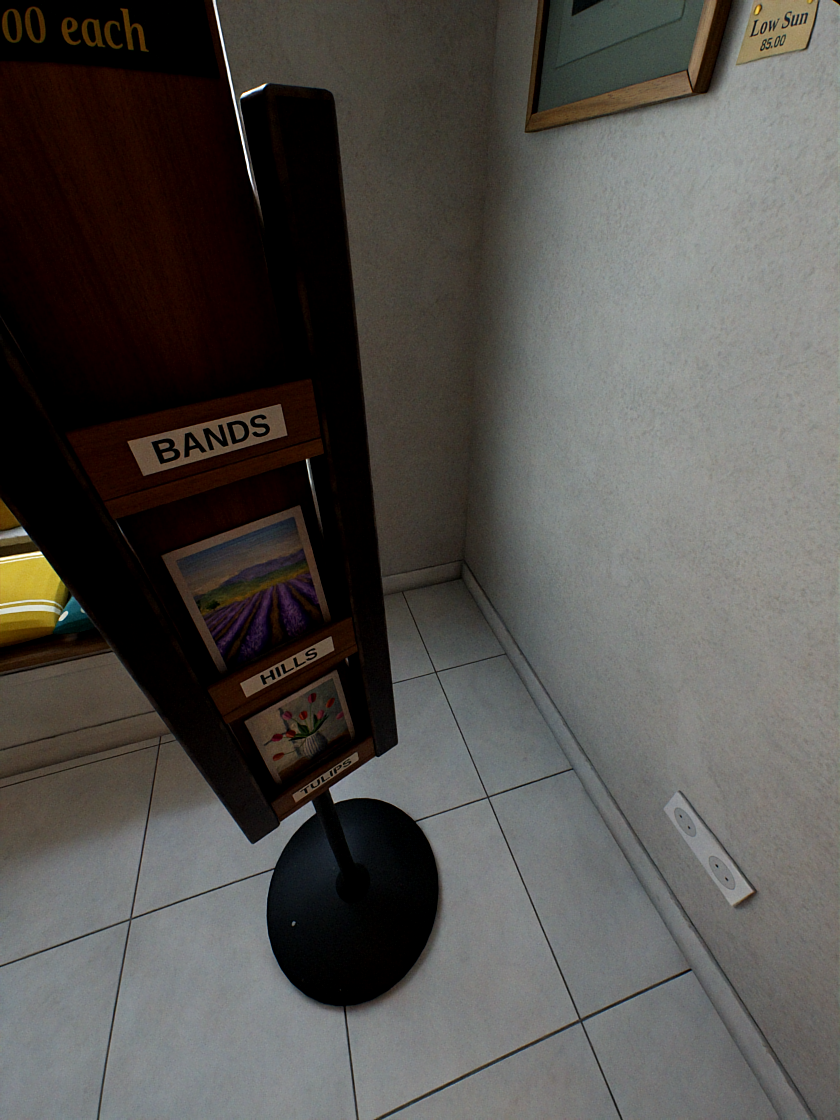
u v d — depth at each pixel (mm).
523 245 1000
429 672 1543
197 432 250
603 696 1065
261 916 1026
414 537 1715
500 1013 900
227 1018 904
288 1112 814
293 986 936
